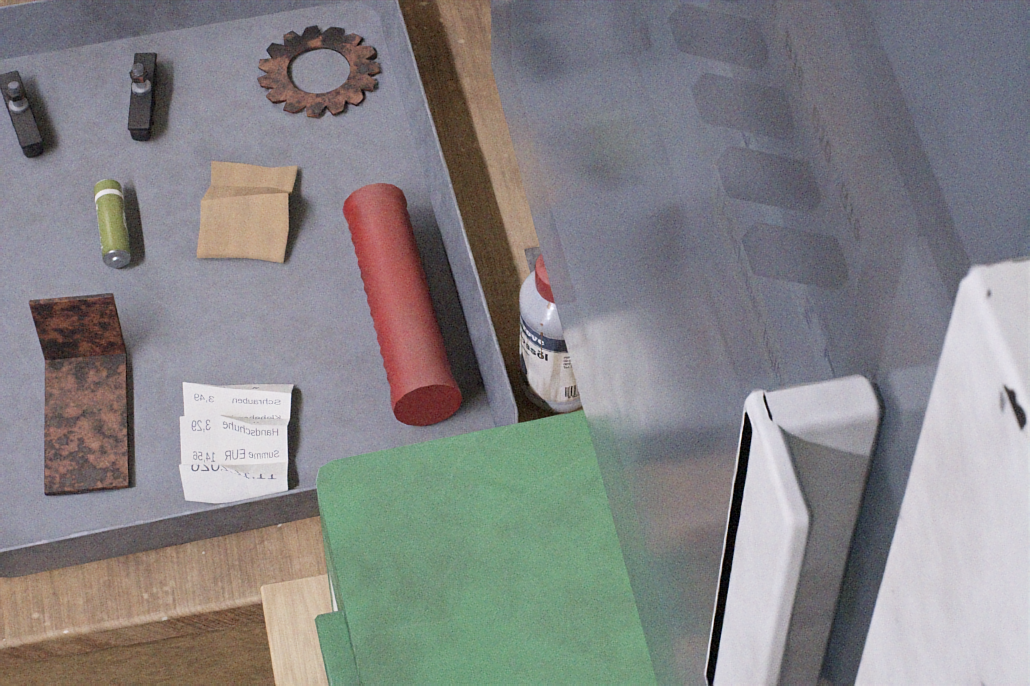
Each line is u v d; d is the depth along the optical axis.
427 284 1.147
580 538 0.859
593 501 0.869
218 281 1.176
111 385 1.132
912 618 0.224
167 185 1.213
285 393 1.124
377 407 1.132
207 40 1.274
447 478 0.874
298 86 1.255
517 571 0.851
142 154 1.226
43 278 1.177
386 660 0.829
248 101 1.248
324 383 1.140
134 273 1.179
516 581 0.848
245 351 1.151
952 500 0.205
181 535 1.078
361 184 1.215
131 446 1.118
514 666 0.828
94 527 1.091
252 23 1.282
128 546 1.075
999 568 0.195
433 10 1.291
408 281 1.137
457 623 0.838
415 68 1.218
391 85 1.255
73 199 1.207
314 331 1.158
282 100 1.244
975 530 0.200
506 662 0.829
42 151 1.219
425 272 1.181
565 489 0.872
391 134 1.235
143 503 1.099
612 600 0.844
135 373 1.143
